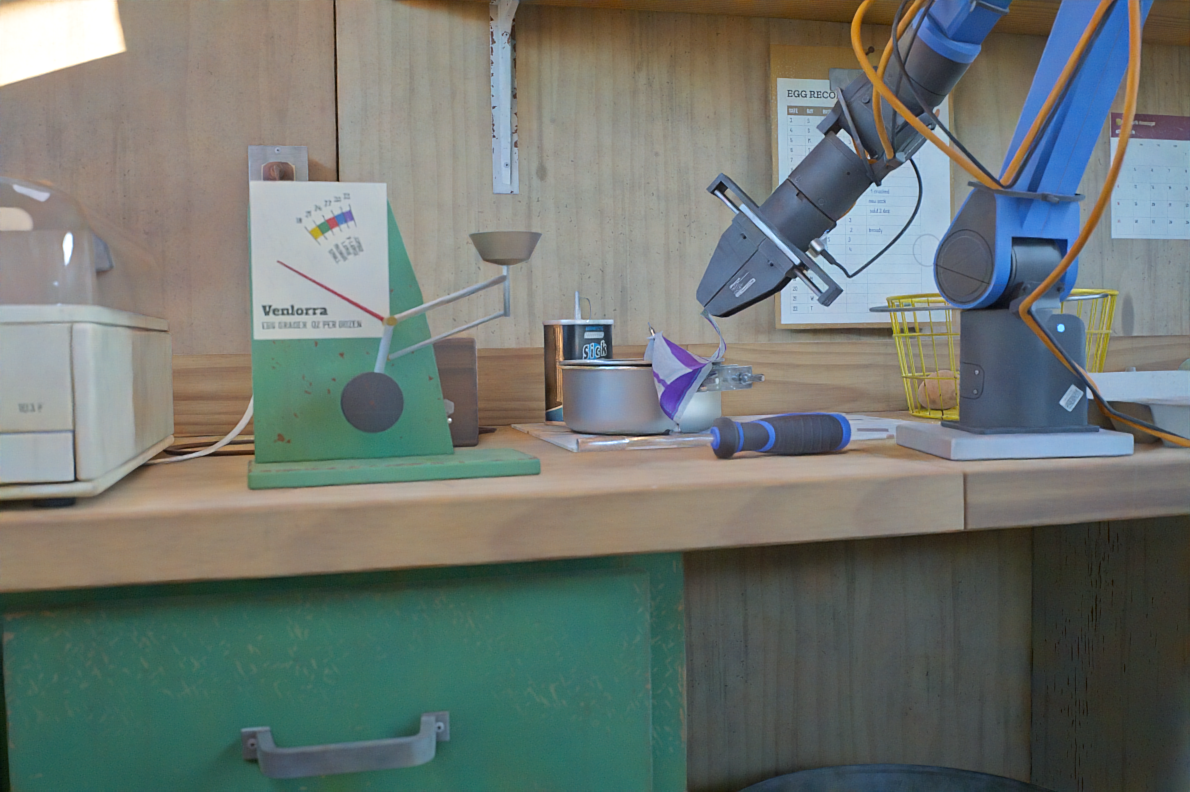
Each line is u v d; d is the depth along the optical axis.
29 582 0.600
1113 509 0.762
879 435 0.975
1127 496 0.765
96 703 0.629
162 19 1.148
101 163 1.139
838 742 1.357
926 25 0.873
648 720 0.708
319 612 0.657
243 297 1.176
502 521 0.661
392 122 1.207
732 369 1.018
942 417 1.165
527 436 1.083
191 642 0.641
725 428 0.827
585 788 0.700
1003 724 1.412
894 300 1.276
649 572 0.727
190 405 1.152
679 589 0.732
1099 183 1.420
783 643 1.335
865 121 0.935
